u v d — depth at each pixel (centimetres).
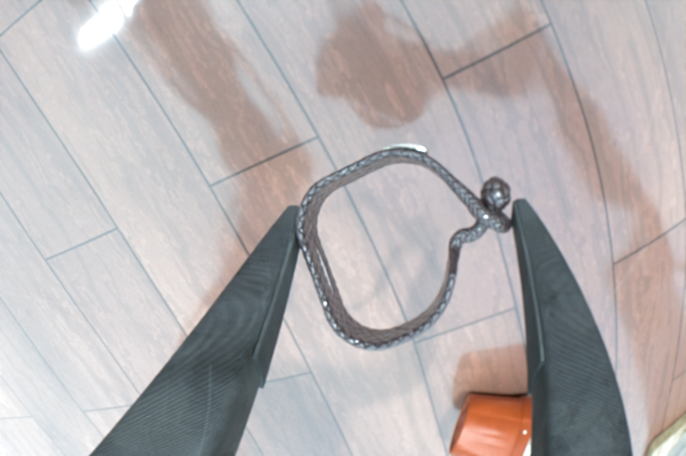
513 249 22.2
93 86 32.1
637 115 15.0
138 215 34.4
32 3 31.7
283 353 33.1
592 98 16.7
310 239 17.1
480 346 25.2
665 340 15.8
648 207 15.8
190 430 11.9
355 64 23.7
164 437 11.9
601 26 15.0
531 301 10.4
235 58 26.9
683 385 13.9
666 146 13.9
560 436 6.8
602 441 5.9
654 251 16.0
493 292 23.7
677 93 12.3
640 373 17.7
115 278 37.7
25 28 32.7
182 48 28.2
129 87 30.9
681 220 13.9
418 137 23.4
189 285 34.7
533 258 11.2
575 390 7.4
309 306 30.7
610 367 7.1
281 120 27.1
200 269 33.7
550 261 10.7
